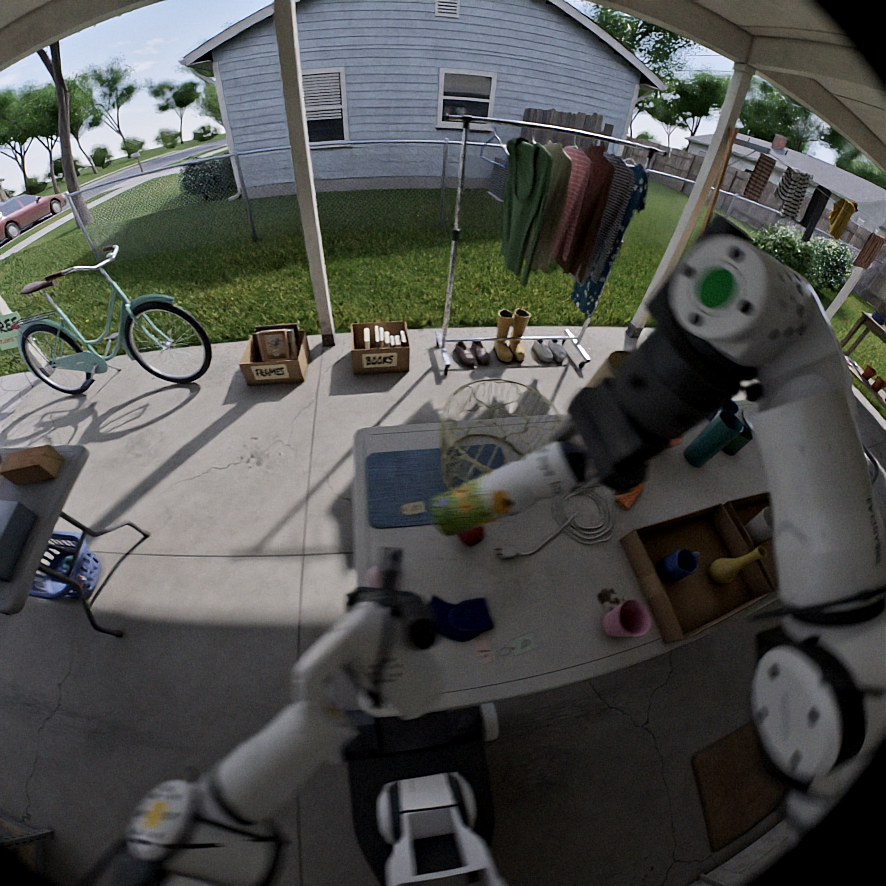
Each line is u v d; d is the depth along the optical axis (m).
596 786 0.794
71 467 0.897
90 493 1.618
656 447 0.257
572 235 1.566
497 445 0.970
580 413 0.325
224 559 1.426
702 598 0.631
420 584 0.712
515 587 0.701
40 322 1.757
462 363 2.377
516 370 2.344
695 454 0.883
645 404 0.234
